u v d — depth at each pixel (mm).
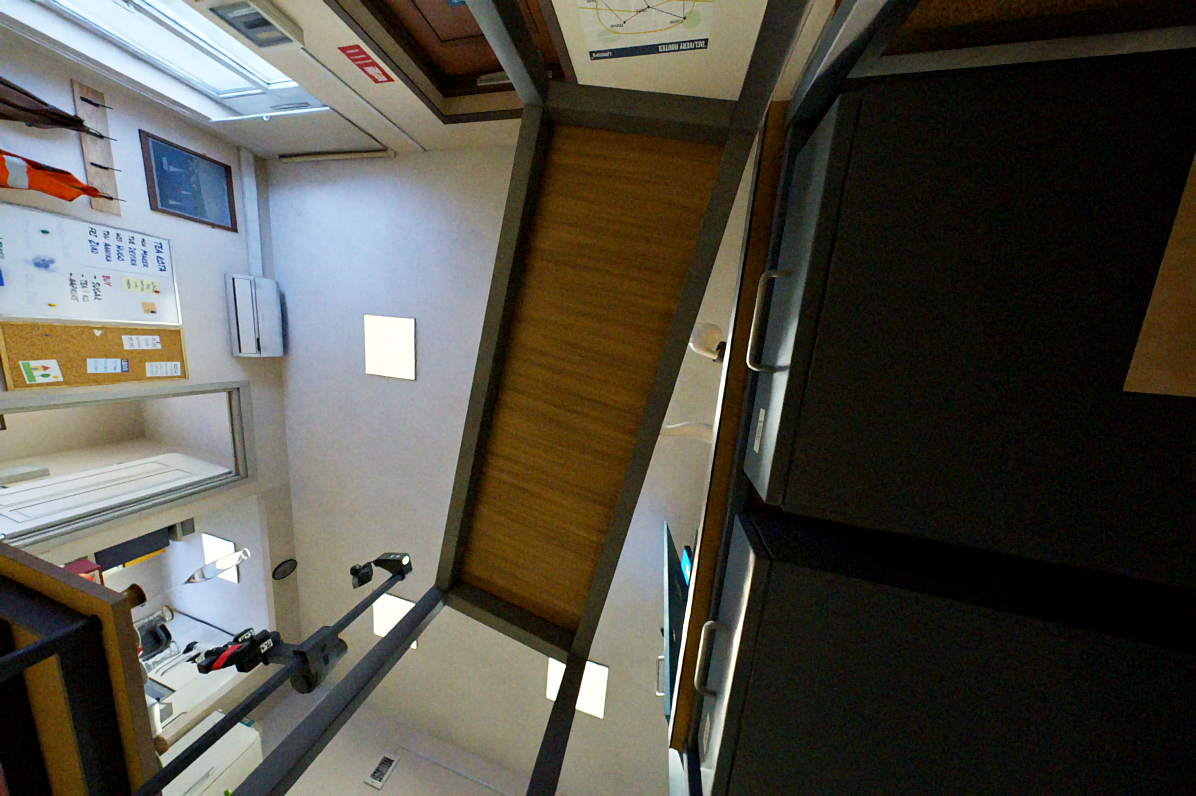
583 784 2617
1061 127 258
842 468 331
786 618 366
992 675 323
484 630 2655
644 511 2164
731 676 399
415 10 1381
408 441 2582
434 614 526
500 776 2758
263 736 2877
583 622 491
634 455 434
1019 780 330
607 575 469
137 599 1081
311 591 3133
